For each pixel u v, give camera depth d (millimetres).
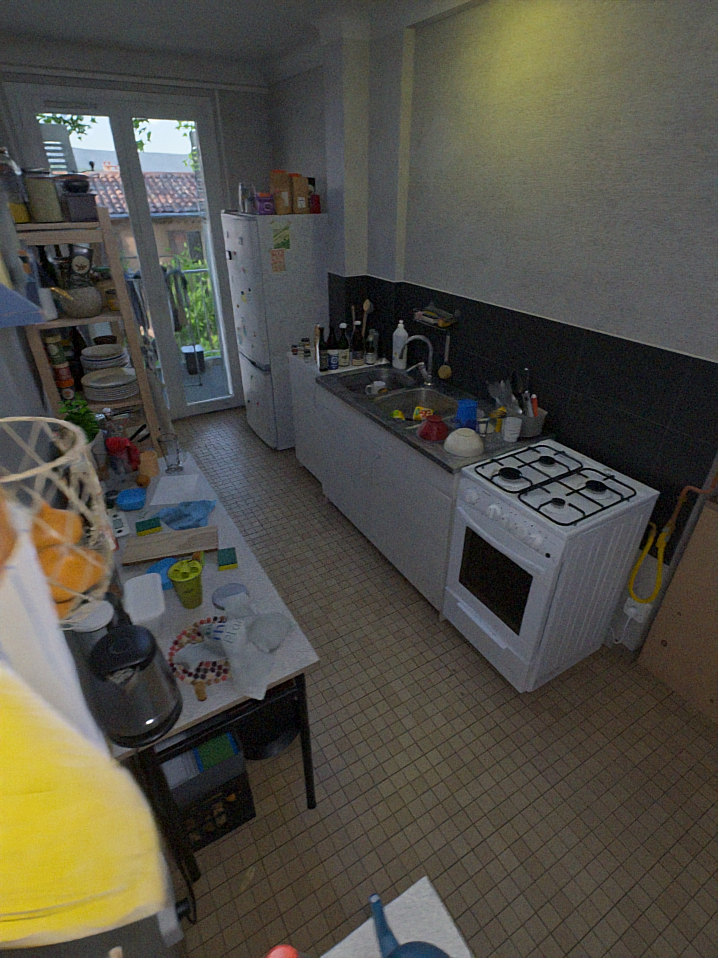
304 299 3335
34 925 202
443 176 2320
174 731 1085
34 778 197
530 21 1765
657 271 1618
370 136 2612
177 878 1474
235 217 3096
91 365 2450
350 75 2455
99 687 969
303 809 1636
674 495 1756
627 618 2080
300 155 3414
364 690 2020
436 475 2014
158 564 1489
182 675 1180
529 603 1747
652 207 1581
